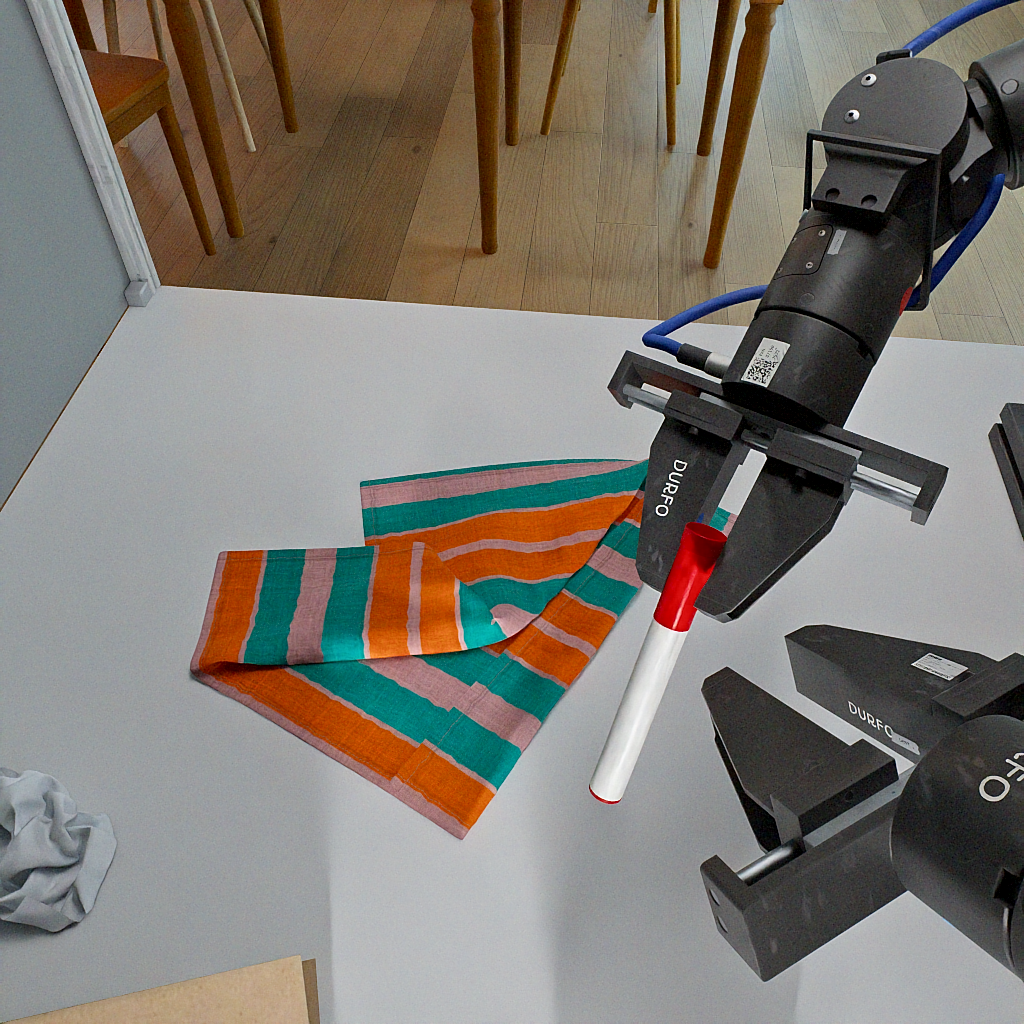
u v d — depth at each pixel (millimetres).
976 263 2228
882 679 296
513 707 611
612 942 519
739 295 455
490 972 508
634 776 585
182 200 2395
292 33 3094
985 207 393
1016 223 2347
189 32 1900
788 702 620
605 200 2408
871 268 379
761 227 2327
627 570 685
